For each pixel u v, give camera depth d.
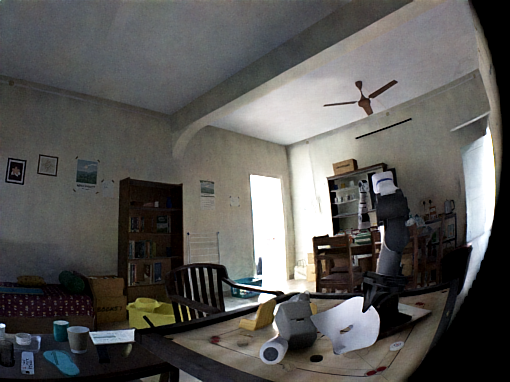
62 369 0.818
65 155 3.366
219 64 3.105
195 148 4.491
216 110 3.497
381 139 4.020
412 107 3.541
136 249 3.330
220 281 1.670
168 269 3.620
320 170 5.038
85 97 3.729
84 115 3.650
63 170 3.301
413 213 3.281
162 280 3.462
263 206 8.983
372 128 4.199
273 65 2.759
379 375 0.273
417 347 0.282
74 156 3.425
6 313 1.856
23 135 3.150
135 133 3.986
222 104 3.389
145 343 0.685
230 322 0.849
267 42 2.689
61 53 2.868
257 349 0.587
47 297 2.104
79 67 3.140
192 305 1.198
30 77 3.287
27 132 3.186
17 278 2.504
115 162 3.699
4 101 3.123
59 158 3.315
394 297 0.523
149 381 1.410
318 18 2.277
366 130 4.300
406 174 3.521
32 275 2.750
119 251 3.301
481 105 2.224
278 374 0.430
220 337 0.708
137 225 3.322
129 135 3.926
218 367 0.477
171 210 3.769
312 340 0.531
